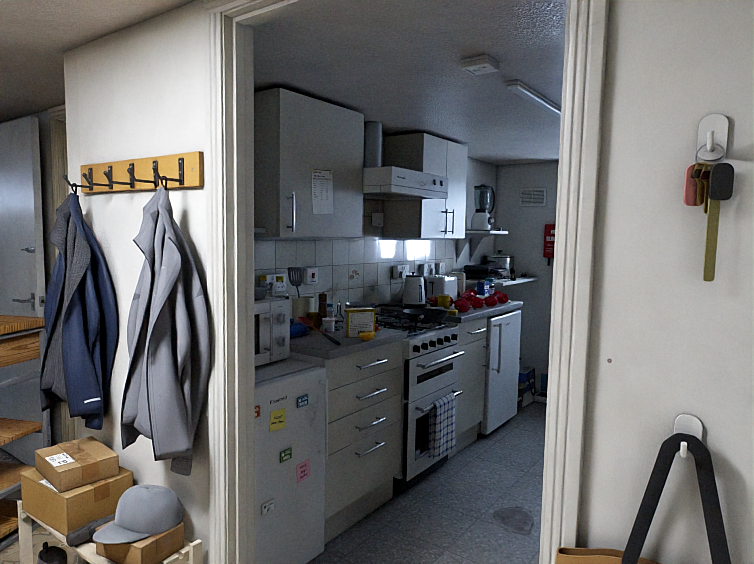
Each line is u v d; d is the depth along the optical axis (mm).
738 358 791
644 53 839
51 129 2898
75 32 1755
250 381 1587
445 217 3553
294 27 1672
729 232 788
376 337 2527
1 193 3079
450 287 3788
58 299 1796
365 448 2523
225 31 1431
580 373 913
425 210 3339
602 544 926
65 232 1808
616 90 866
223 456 1534
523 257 4793
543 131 3261
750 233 773
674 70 816
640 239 859
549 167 4604
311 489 2175
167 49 1582
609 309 894
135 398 1516
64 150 2913
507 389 3866
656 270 848
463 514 2672
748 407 788
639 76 845
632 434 885
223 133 1455
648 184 847
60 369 1790
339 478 2377
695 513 838
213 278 1503
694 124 805
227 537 1561
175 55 1560
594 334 911
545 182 4633
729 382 800
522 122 3013
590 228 888
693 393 829
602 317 901
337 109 2603
